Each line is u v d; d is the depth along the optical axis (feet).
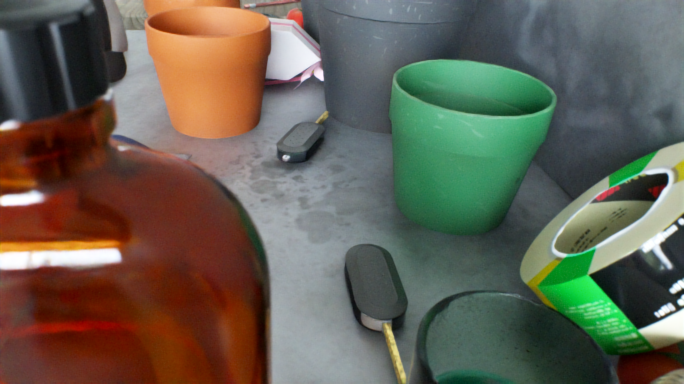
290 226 1.294
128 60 2.302
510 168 1.182
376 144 1.713
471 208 1.241
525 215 1.393
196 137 1.688
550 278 0.900
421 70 1.392
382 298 1.015
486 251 1.248
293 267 1.161
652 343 0.803
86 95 0.309
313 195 1.423
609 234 1.075
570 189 1.478
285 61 2.038
